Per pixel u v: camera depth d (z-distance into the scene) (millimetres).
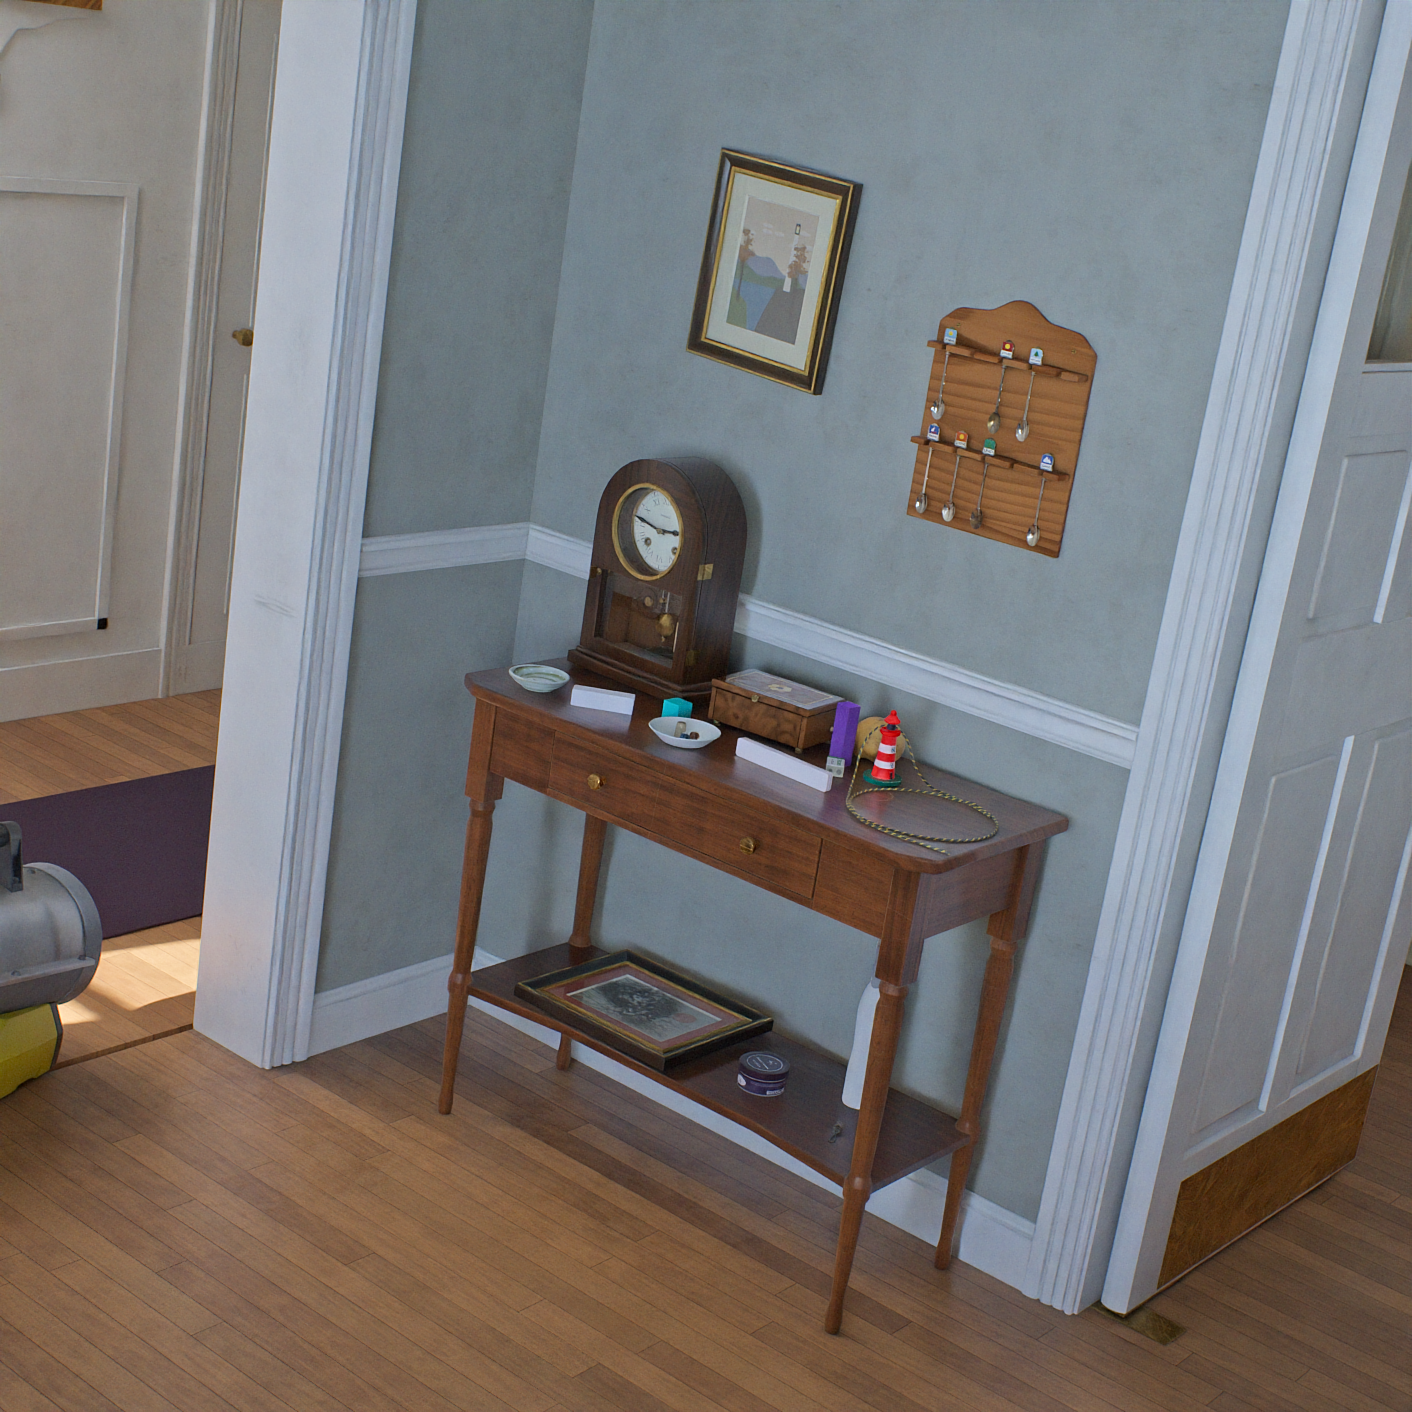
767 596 3636
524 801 4046
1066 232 3210
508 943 4120
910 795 3294
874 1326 3324
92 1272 3159
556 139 3725
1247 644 3164
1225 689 3192
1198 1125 3460
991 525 3339
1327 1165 3960
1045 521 3281
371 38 3347
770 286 3533
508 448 3852
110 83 5043
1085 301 3205
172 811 4895
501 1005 3653
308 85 3430
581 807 3452
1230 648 3164
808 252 3477
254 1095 3726
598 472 3831
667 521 3566
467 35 3508
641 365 3740
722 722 3470
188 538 5577
